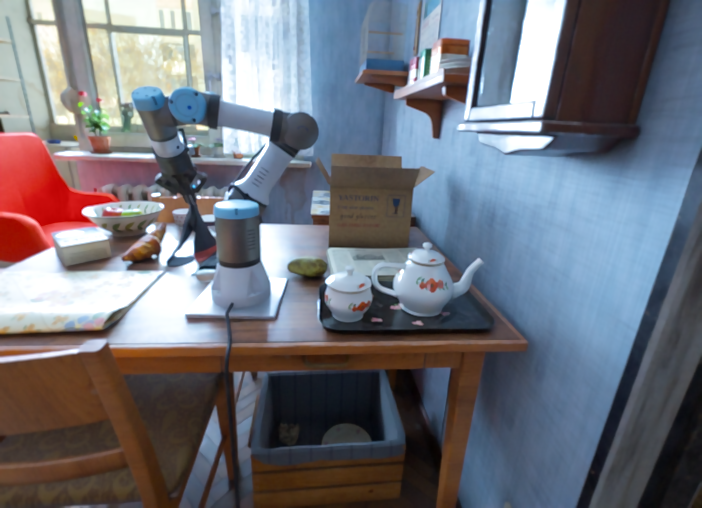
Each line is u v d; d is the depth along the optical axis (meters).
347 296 0.656
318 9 2.128
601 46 0.436
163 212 1.344
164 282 0.828
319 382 1.307
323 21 2.151
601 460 0.520
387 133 2.216
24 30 3.476
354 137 2.386
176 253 1.012
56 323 0.612
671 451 0.516
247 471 1.163
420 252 0.721
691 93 0.402
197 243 0.961
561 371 0.609
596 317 0.534
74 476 0.541
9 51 3.312
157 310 0.705
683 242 0.407
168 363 0.674
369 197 1.075
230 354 0.607
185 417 0.792
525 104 0.498
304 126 0.686
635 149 0.472
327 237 1.221
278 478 1.012
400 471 1.058
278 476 1.010
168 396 0.851
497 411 0.822
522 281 0.729
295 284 0.848
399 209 1.092
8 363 0.415
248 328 0.657
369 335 0.652
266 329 0.656
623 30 0.432
